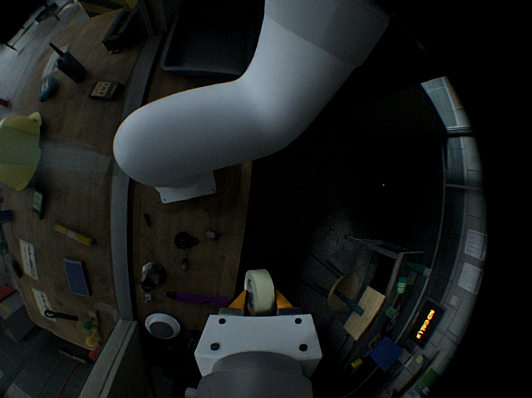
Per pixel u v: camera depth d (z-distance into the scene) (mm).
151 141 110
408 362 508
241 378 65
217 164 140
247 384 60
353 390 986
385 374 709
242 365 78
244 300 172
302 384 57
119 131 112
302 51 51
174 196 320
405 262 751
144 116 106
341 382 1200
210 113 108
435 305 470
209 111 107
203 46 317
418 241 882
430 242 722
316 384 1305
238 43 319
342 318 1314
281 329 112
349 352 990
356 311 736
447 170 463
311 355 81
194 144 117
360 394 855
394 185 1231
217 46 319
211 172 317
